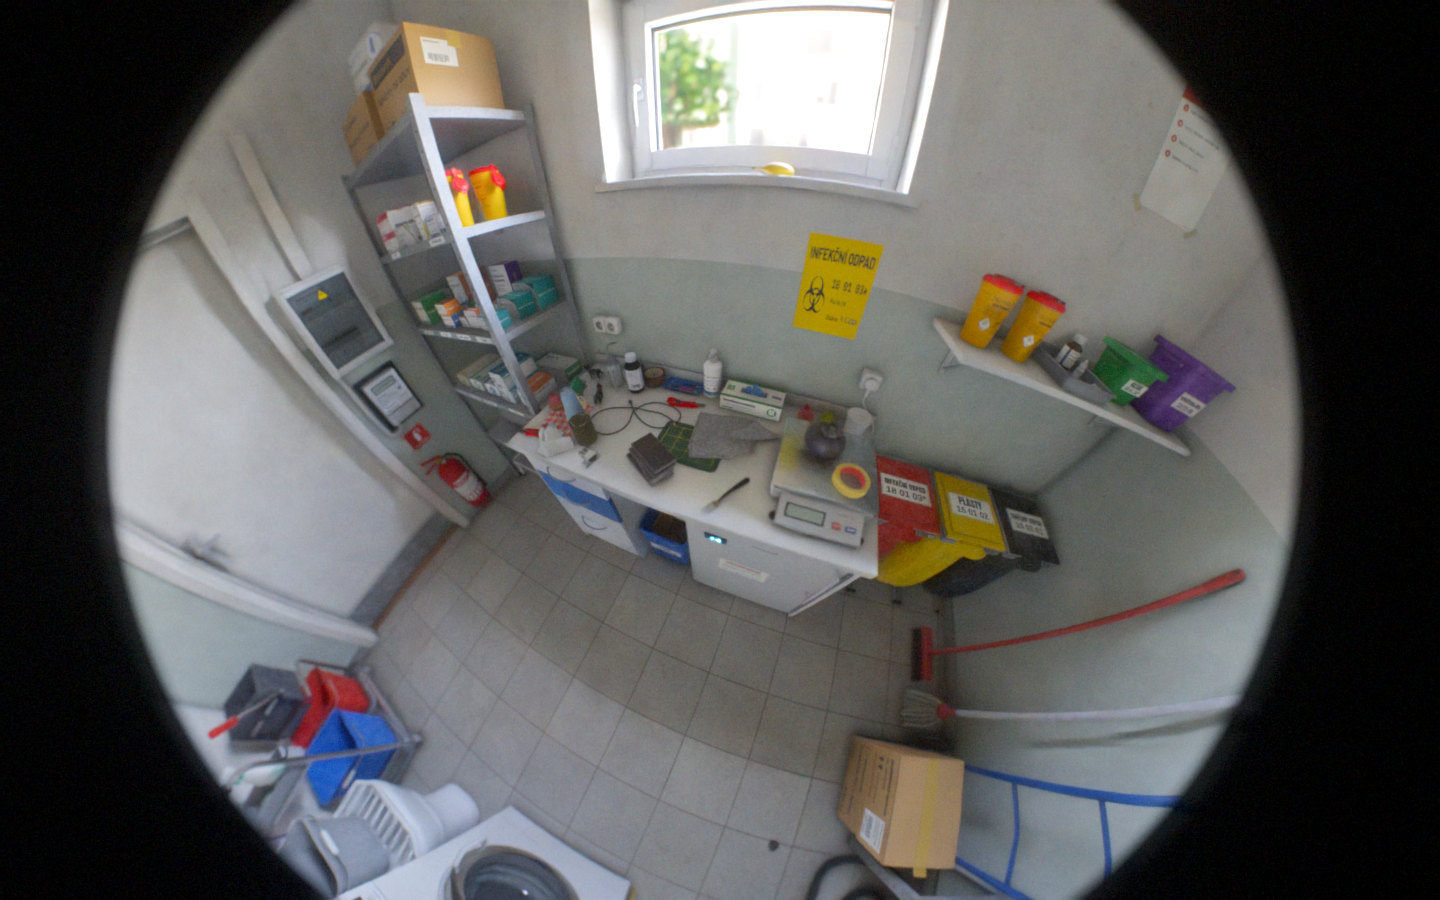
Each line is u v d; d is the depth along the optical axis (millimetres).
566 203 801
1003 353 526
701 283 875
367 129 380
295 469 677
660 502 767
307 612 673
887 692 974
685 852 568
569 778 744
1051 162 289
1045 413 654
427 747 698
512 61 458
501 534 1561
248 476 490
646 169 759
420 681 902
